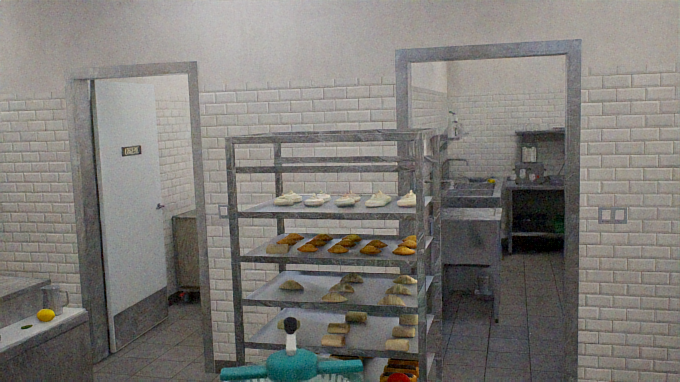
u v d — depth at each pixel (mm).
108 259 4836
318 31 4014
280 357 1503
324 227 4161
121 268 5010
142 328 5314
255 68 4151
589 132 3676
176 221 6128
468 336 5064
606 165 3674
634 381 3778
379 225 4064
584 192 3722
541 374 4301
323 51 4021
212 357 4484
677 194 3596
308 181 4151
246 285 4357
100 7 4387
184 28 4246
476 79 8205
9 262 4846
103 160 4779
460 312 5669
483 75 8177
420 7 3835
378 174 4026
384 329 2327
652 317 3709
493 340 4960
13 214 4783
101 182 4765
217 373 4490
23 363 2685
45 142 4634
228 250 4360
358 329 2336
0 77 4666
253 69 4156
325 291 2303
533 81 8030
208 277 4415
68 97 4530
